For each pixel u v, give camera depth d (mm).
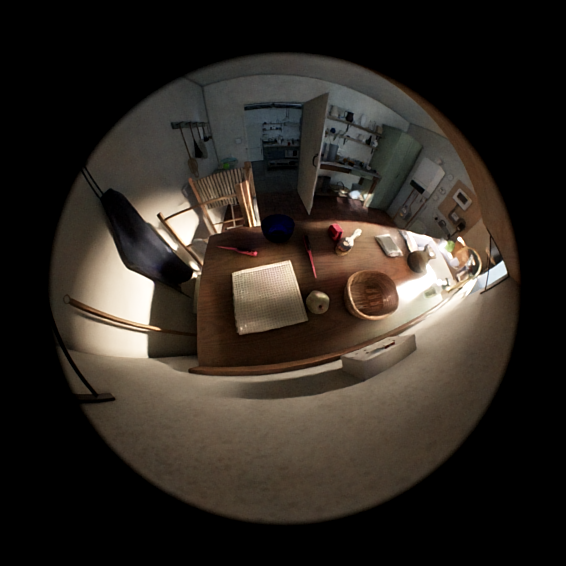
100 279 170
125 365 157
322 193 2111
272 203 2130
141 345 371
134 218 292
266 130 2655
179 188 698
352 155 1474
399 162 1029
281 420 93
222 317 406
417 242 757
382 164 1287
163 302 626
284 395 159
